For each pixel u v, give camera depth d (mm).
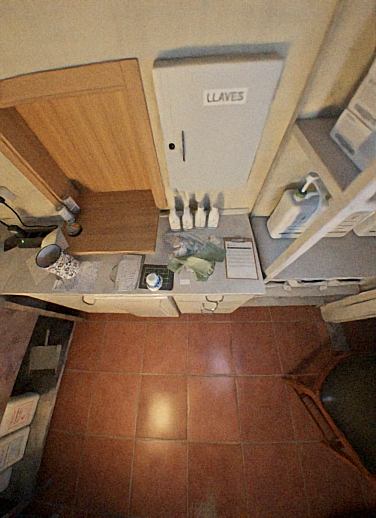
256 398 1227
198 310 1324
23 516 870
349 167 410
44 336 1348
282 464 1037
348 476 974
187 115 490
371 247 855
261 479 1010
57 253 802
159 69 400
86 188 1013
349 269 805
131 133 737
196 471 1051
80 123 697
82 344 1484
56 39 391
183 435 1148
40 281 829
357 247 861
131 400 1266
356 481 957
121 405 1253
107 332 1524
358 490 934
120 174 927
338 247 868
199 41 402
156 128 587
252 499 966
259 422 1157
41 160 764
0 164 697
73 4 343
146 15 364
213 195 865
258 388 1256
